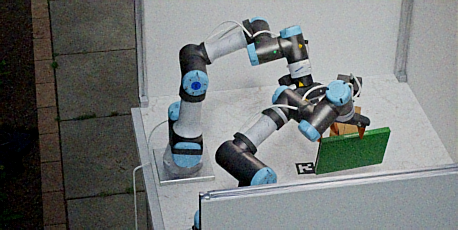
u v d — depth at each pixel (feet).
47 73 17.983
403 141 11.442
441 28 11.120
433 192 7.591
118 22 19.405
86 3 19.972
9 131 16.463
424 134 11.551
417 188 7.541
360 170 11.021
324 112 8.828
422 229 7.776
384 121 11.743
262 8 11.709
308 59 9.812
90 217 14.960
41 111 17.073
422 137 11.505
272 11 11.754
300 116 8.919
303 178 10.903
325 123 8.833
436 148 11.345
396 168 11.055
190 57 10.015
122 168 15.864
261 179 8.597
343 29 12.061
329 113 8.832
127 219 14.929
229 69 12.077
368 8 11.966
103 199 15.284
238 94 12.151
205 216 7.320
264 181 8.632
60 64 18.218
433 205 7.662
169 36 11.688
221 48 10.104
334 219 7.559
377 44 12.263
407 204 7.609
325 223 7.564
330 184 7.412
